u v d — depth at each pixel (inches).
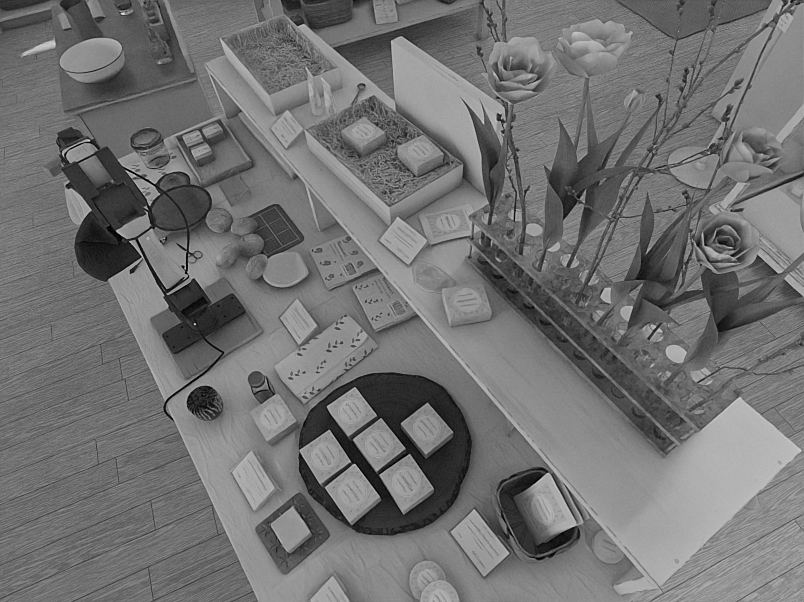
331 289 52.30
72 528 67.84
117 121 71.79
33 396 78.72
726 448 34.20
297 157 52.06
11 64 130.28
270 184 61.14
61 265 92.88
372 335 49.12
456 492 39.95
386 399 44.40
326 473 39.83
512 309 40.94
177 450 72.99
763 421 35.08
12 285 90.87
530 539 38.54
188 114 75.21
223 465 42.90
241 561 38.83
